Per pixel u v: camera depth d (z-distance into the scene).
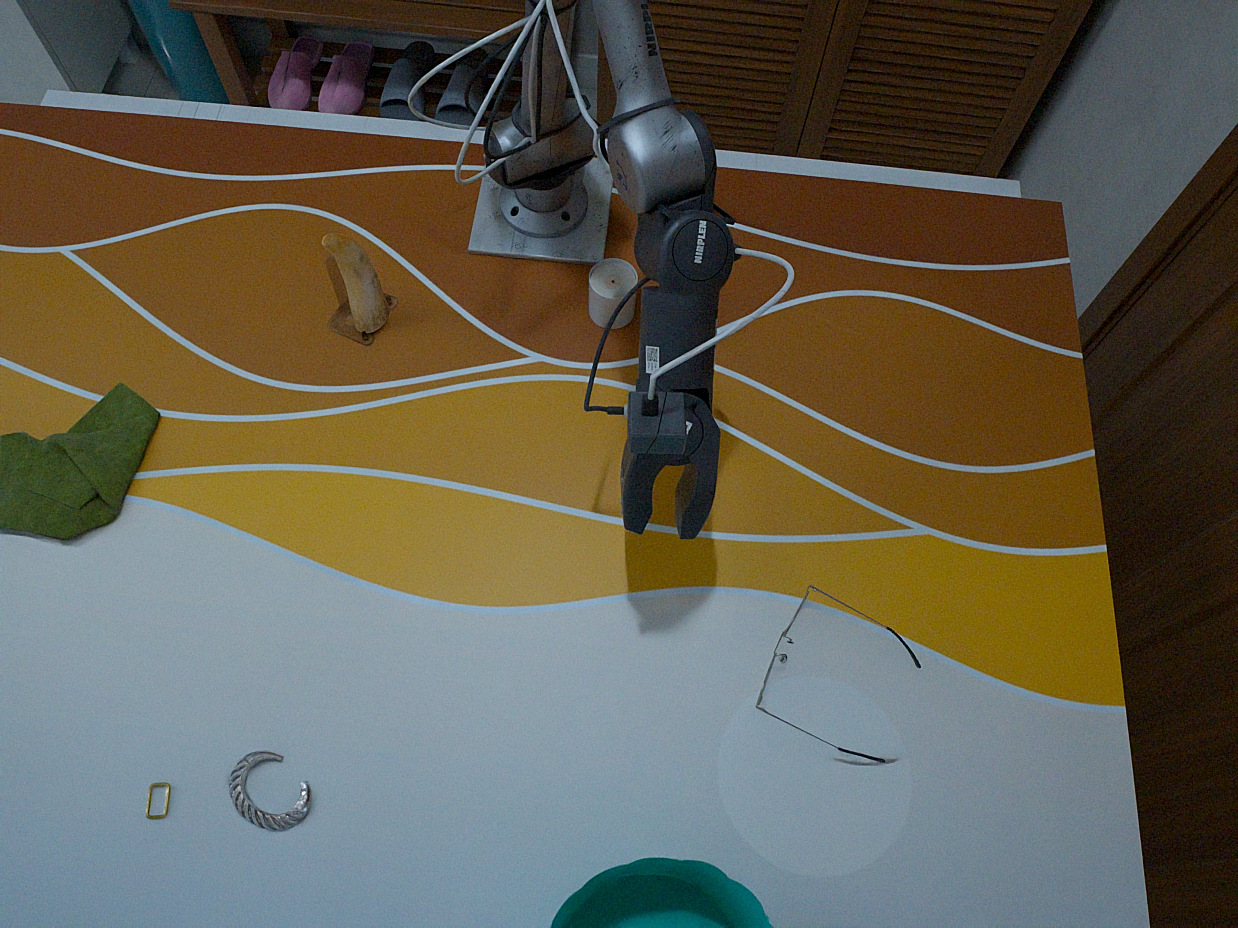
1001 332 1.113
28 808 0.861
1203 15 1.393
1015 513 1.018
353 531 0.983
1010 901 0.859
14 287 1.092
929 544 1.000
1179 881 1.222
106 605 0.942
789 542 0.995
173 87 2.272
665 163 0.733
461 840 0.865
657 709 0.920
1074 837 0.884
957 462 1.041
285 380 1.053
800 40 1.807
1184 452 1.337
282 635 0.936
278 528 0.982
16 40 1.964
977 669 0.947
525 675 0.929
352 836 0.863
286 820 0.858
